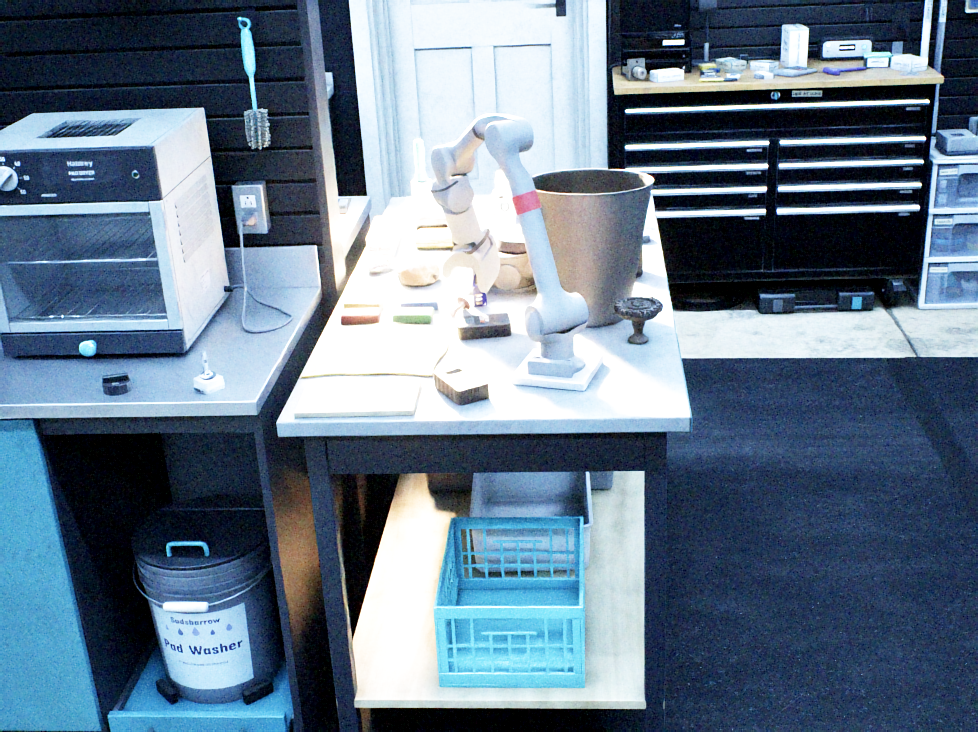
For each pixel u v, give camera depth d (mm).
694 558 3407
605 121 5199
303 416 2304
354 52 5150
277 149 2807
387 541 3148
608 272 2592
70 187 2409
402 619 2834
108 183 2400
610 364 2465
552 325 2347
